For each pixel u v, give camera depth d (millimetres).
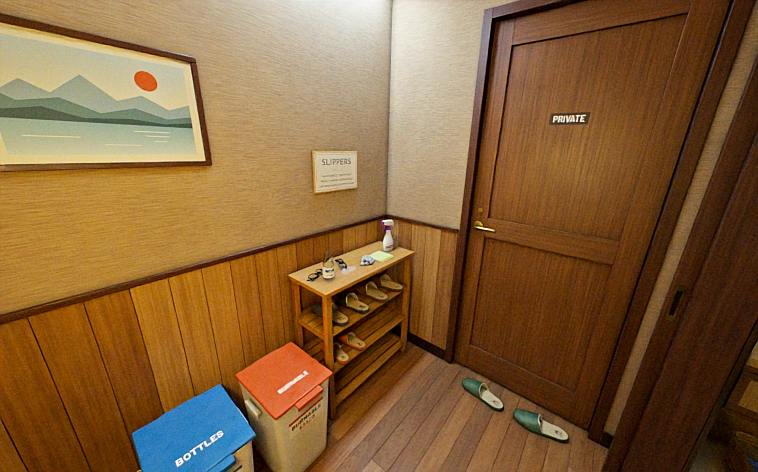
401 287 1766
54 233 776
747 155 762
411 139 1704
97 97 782
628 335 1216
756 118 741
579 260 1316
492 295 1632
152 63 855
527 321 1534
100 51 768
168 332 1042
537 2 1168
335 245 1626
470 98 1431
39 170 722
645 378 1017
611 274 1239
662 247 1086
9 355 754
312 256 1508
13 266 733
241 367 1312
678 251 1066
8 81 665
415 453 1324
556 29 1178
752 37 860
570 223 1306
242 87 1072
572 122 1220
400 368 1828
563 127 1244
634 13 1026
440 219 1696
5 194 700
